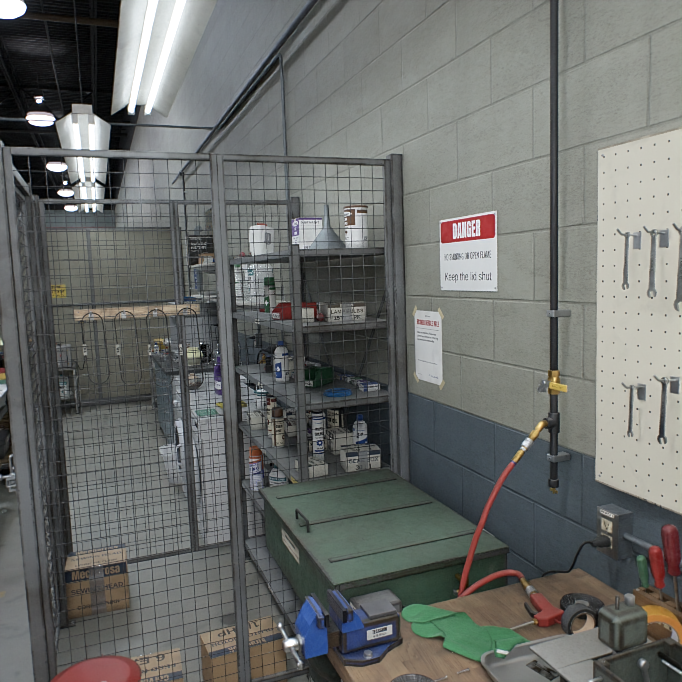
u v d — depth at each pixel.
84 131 4.162
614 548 1.564
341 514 2.125
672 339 1.388
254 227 3.506
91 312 3.409
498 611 1.538
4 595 3.556
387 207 2.578
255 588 3.533
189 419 3.763
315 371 3.157
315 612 1.333
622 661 0.992
